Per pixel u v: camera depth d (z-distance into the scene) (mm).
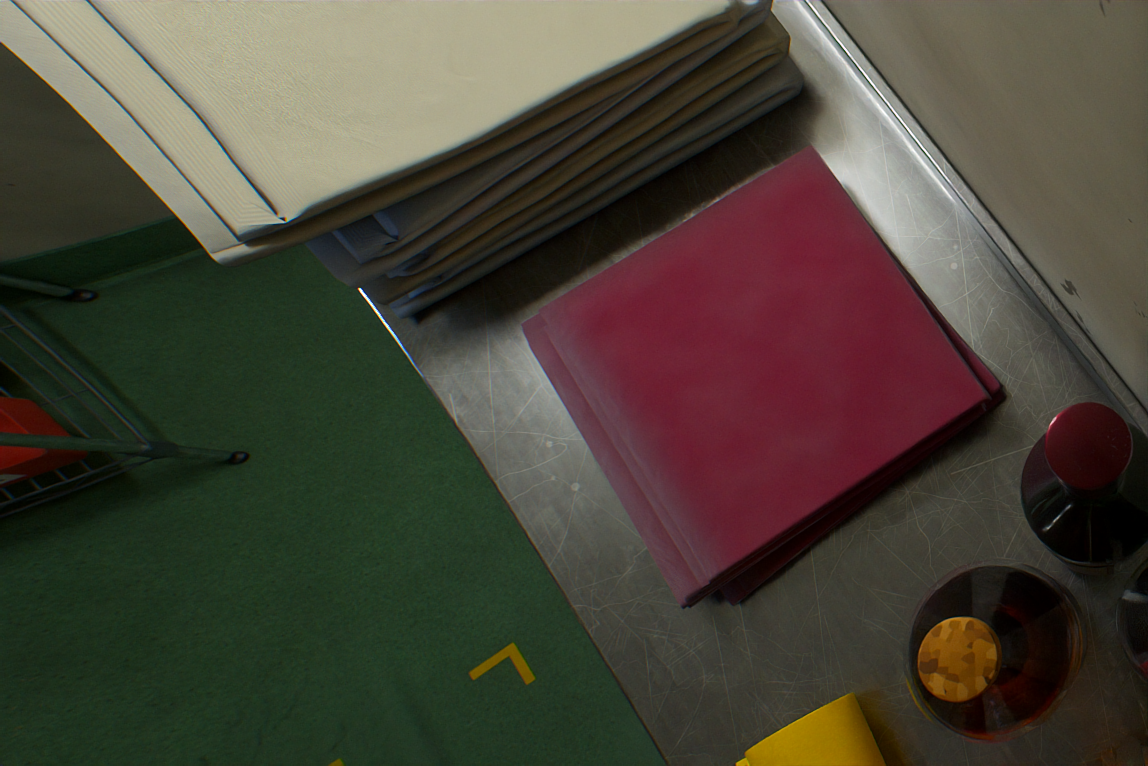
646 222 705
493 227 660
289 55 607
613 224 704
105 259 2347
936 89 557
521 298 690
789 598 641
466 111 599
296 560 2237
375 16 614
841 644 634
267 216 586
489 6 614
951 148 645
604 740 2142
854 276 657
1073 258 527
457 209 625
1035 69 362
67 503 2272
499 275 694
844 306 652
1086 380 678
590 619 637
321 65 605
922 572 645
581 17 614
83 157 2164
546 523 652
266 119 597
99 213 2263
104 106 608
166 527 2258
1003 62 394
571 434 667
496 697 2164
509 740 2143
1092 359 645
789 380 640
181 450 2185
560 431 667
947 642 374
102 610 2220
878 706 625
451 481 2278
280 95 601
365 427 2309
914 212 708
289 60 606
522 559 2236
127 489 2278
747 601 640
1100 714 624
